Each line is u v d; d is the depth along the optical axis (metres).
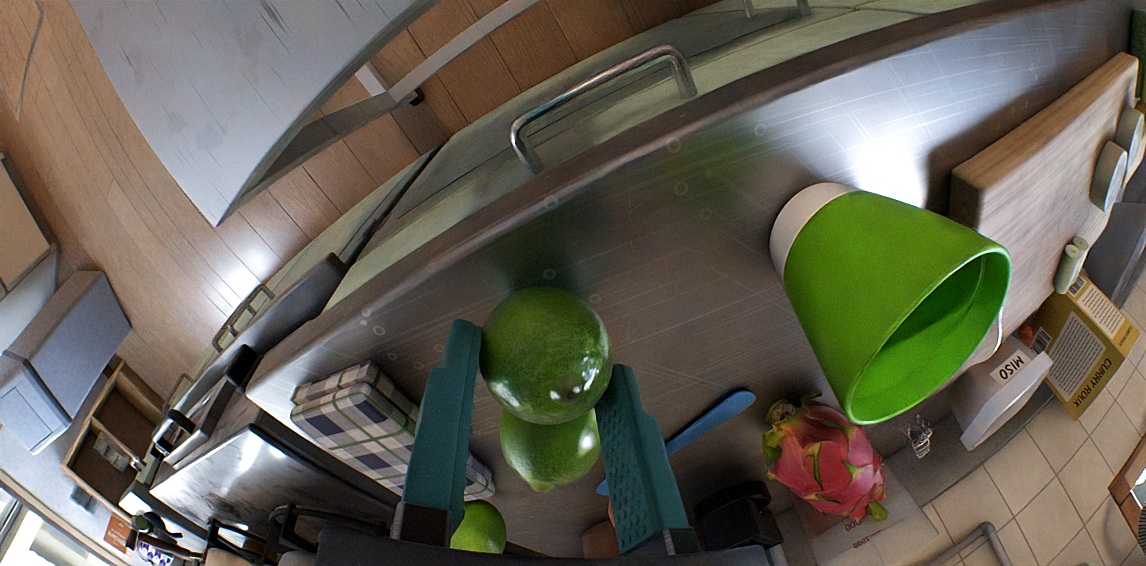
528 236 0.148
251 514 0.331
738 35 0.311
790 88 0.126
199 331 1.044
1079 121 0.109
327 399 0.163
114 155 0.562
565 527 0.346
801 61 0.137
